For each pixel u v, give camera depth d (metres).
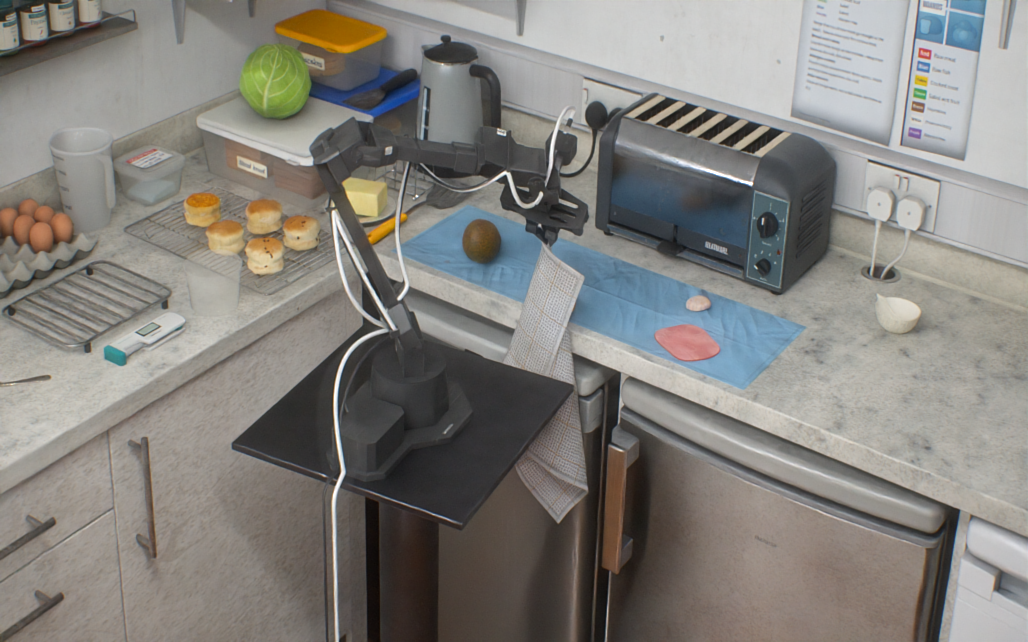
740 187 2.730
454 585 3.007
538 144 3.301
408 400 2.402
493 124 3.125
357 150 2.238
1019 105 2.647
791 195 2.676
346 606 3.121
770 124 2.905
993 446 2.356
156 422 2.501
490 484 2.316
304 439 2.404
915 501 2.327
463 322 2.802
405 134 3.072
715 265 2.797
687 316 2.683
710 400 2.493
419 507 2.259
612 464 2.594
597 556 2.854
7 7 2.658
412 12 3.413
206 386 2.586
